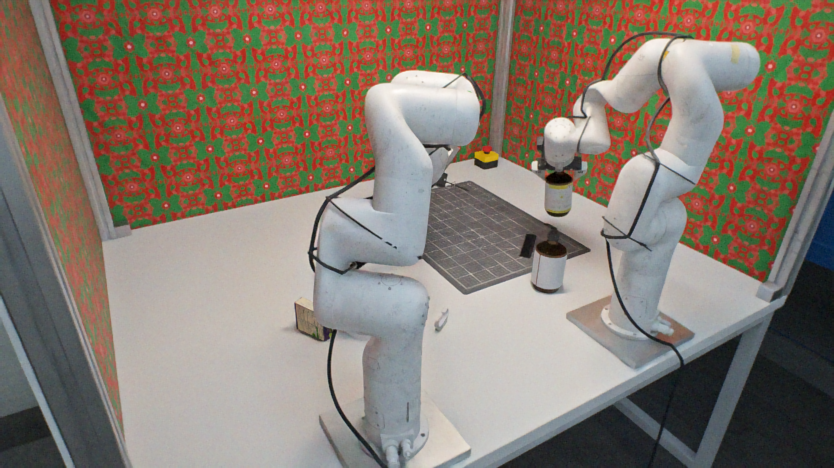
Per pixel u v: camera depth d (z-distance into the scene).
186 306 1.252
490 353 1.115
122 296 1.285
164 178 1.579
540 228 1.621
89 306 0.906
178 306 1.251
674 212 1.019
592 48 1.666
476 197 1.822
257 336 1.157
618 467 1.865
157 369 1.063
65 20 1.305
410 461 0.857
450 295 1.303
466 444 0.888
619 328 1.152
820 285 2.318
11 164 0.383
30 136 0.755
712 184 1.425
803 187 1.200
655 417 2.069
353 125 1.828
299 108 1.704
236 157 1.664
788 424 2.045
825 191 1.173
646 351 1.101
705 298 1.303
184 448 0.895
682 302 1.287
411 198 0.732
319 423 0.945
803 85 1.187
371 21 1.708
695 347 1.158
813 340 2.394
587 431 2.005
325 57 1.679
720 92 1.351
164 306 1.251
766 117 1.269
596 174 1.769
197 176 1.627
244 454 0.885
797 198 1.251
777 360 2.369
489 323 1.206
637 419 1.799
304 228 1.611
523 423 0.950
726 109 1.347
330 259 0.761
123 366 1.069
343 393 1.010
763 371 2.305
